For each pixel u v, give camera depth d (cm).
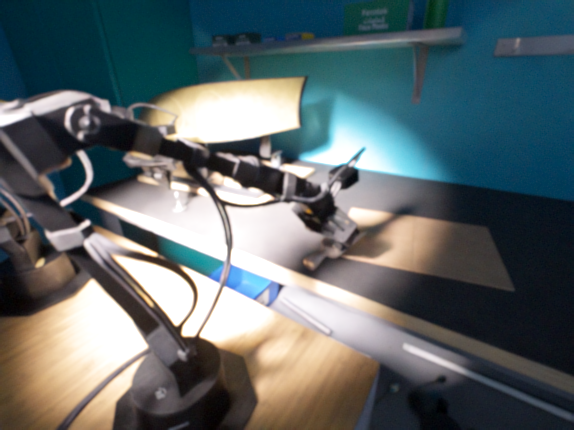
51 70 138.4
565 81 81.1
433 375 116.9
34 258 65.5
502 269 57.8
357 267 59.6
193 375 38.4
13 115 19.1
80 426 42.8
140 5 118.6
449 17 89.1
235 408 44.0
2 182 21.4
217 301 37.3
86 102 21.7
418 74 98.7
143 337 34.7
